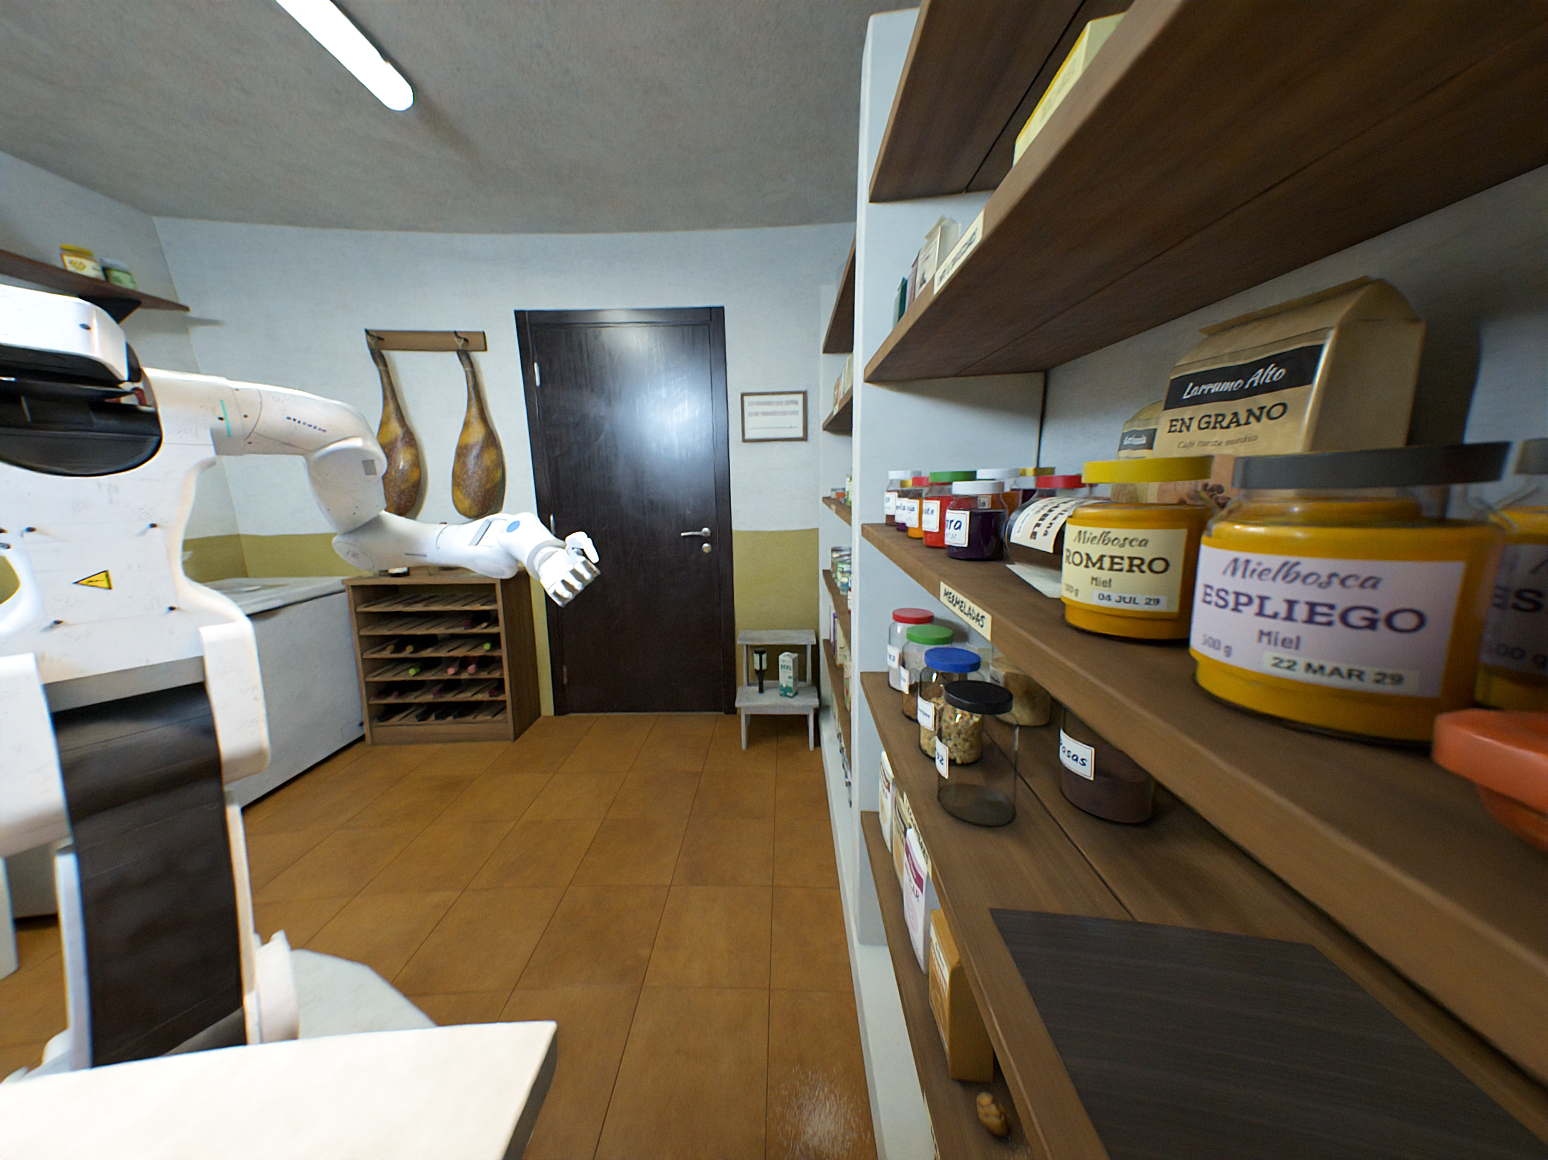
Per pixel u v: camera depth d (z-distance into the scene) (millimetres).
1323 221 533
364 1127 446
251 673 835
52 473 714
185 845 820
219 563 2977
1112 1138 443
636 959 1596
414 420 2923
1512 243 515
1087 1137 443
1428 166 461
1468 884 180
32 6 1729
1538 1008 160
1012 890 653
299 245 2817
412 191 2410
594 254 2739
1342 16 299
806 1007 1453
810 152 2103
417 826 2234
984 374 1184
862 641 1317
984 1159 747
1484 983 168
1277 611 260
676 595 3000
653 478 2901
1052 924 609
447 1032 500
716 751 2684
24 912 1949
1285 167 428
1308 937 620
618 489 2921
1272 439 512
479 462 2794
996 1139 765
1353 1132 466
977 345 900
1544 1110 502
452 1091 459
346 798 2462
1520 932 166
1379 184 477
